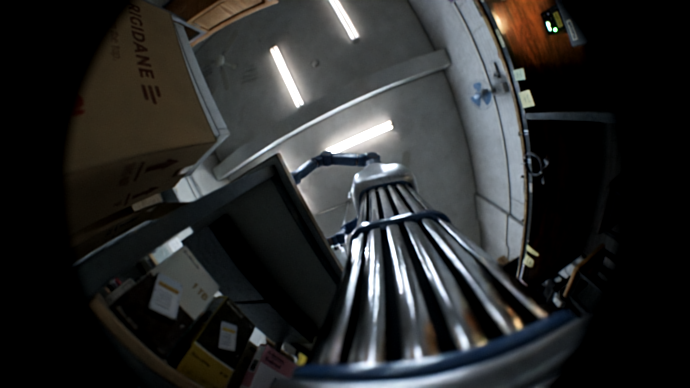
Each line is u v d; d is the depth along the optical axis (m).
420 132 2.546
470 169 2.621
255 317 0.811
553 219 0.689
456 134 2.471
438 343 0.145
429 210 0.446
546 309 0.106
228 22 0.597
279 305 0.780
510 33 0.435
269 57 2.366
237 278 0.692
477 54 1.323
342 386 0.102
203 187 2.554
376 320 0.188
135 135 0.170
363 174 0.902
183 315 0.194
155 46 0.208
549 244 0.748
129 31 0.138
